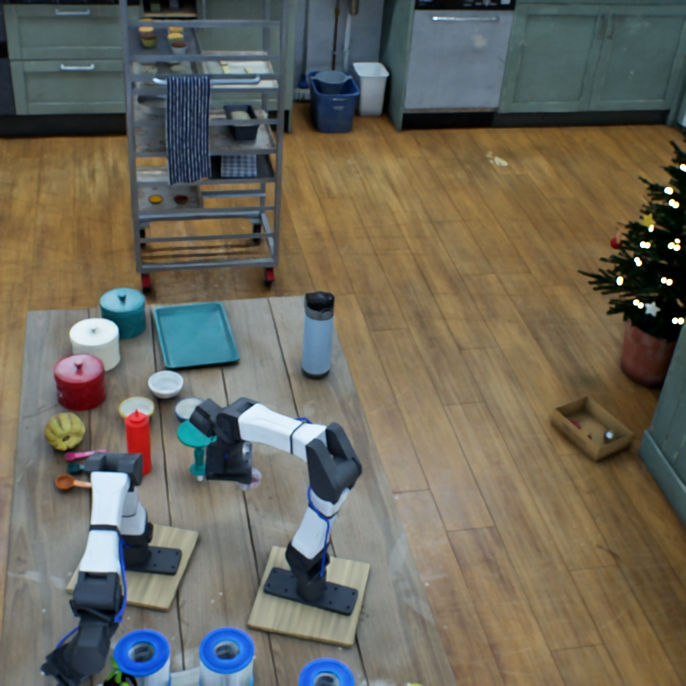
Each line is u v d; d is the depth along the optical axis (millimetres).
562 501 3663
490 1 5801
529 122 6372
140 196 4440
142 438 2416
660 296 4089
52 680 1954
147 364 2842
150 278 4657
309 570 2160
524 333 4514
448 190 5588
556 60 6114
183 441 2364
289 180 5548
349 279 4776
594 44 6096
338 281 4752
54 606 2147
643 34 6134
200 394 2752
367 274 4820
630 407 4137
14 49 5404
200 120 4012
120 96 5681
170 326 2995
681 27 6160
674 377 3628
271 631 2131
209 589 2214
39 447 2538
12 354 4127
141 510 2125
